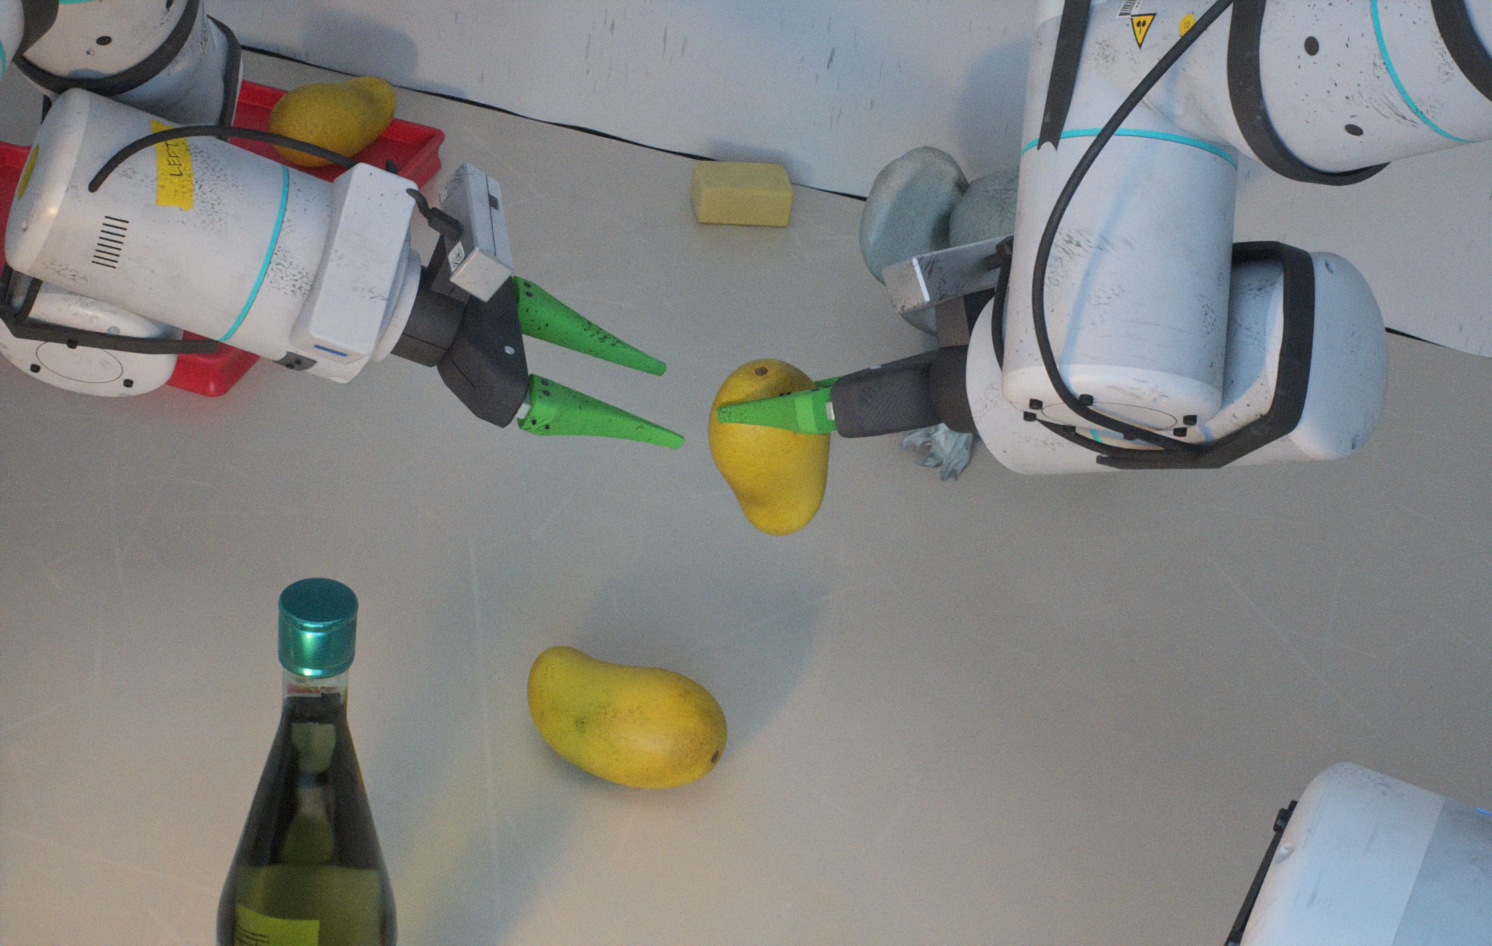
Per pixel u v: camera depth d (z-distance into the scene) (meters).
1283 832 0.747
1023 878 1.365
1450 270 1.925
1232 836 1.418
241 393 1.667
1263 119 1.029
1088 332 1.089
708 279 1.885
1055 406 1.120
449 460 1.634
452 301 1.324
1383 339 1.184
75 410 1.624
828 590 1.568
